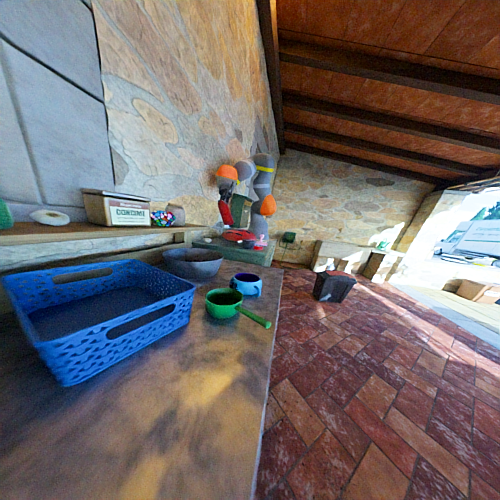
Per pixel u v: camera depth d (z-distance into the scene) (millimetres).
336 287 1905
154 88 525
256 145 1634
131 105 480
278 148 2768
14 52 282
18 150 336
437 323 1821
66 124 364
